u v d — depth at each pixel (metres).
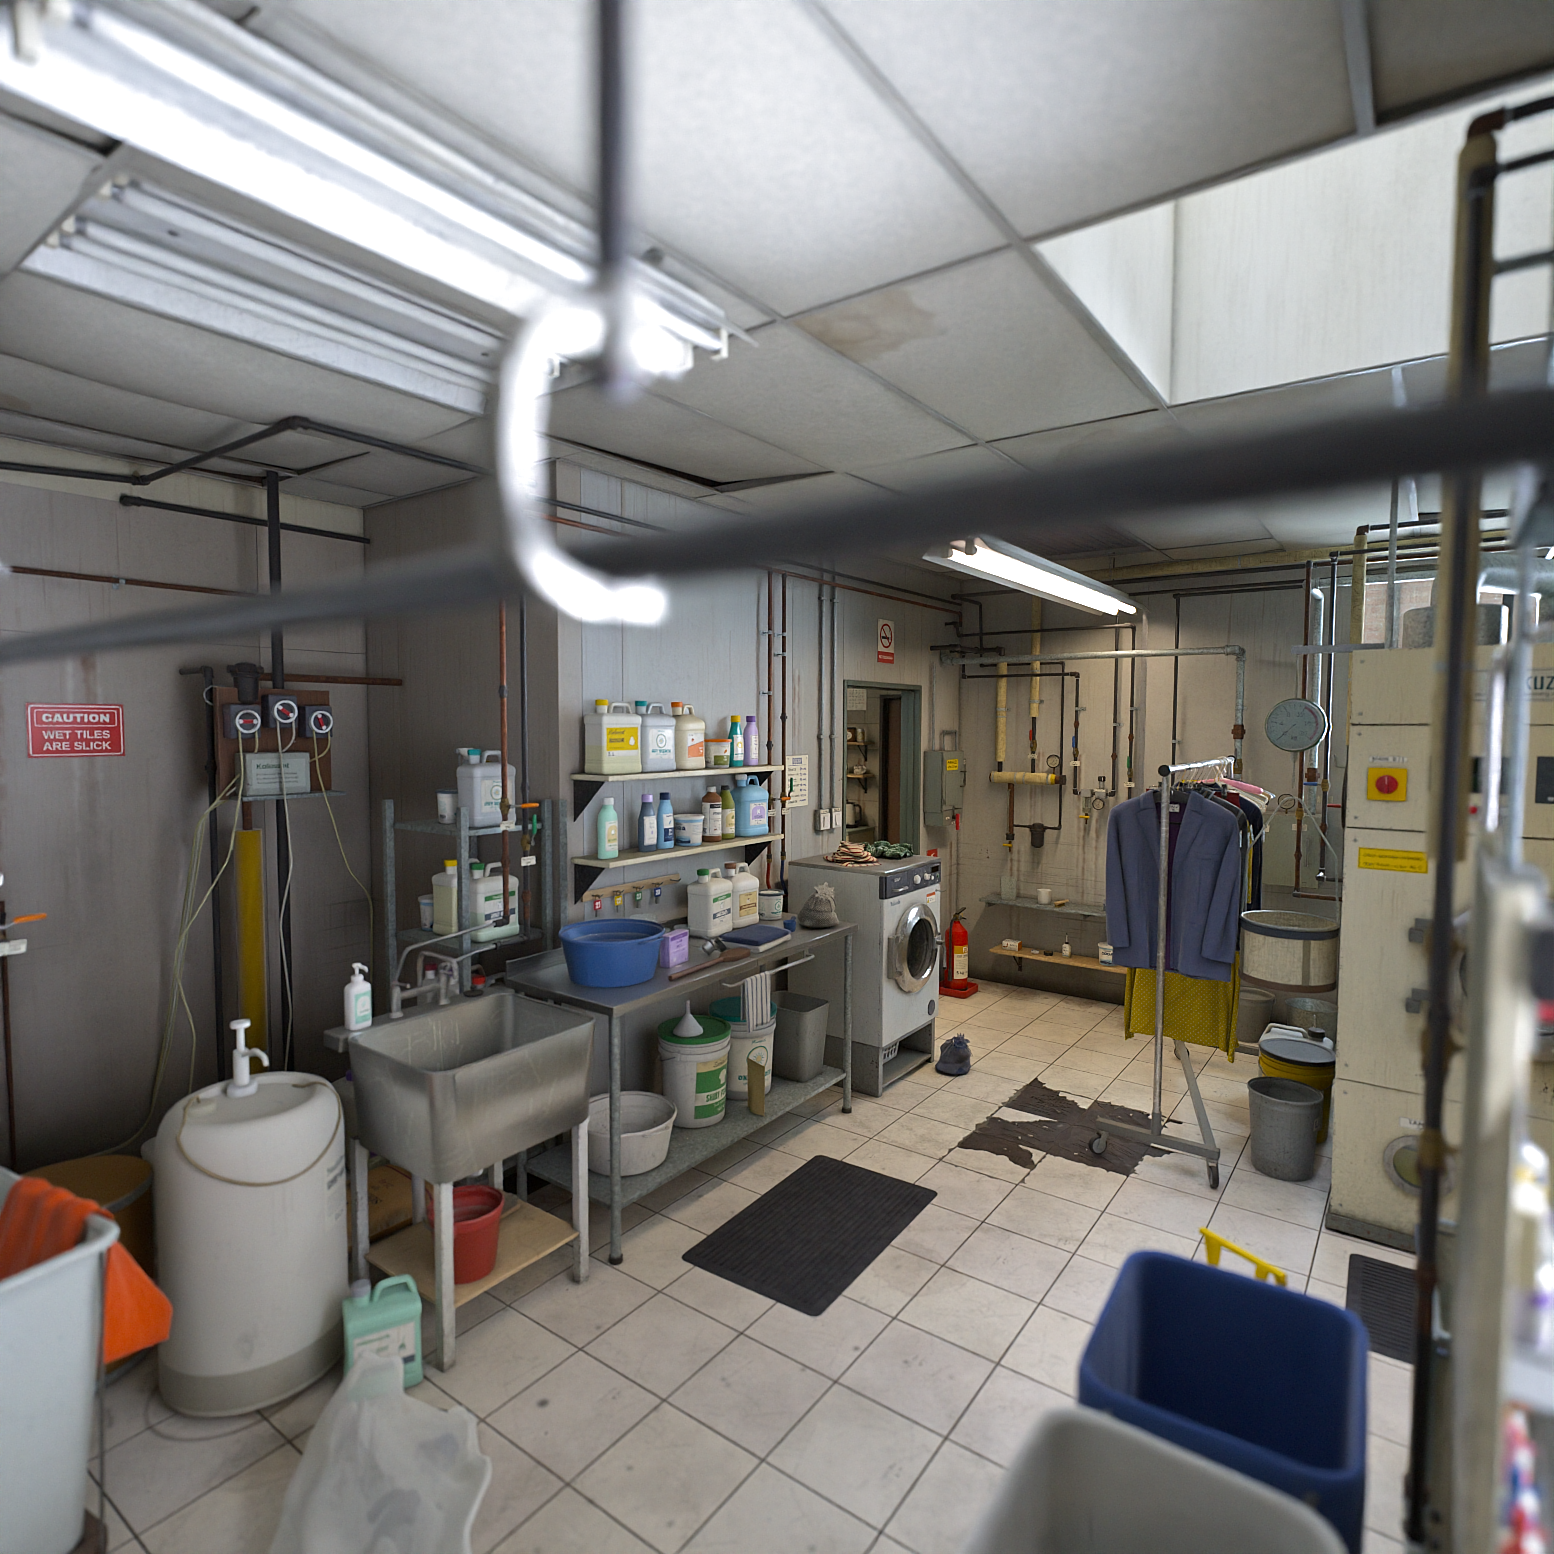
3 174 1.607
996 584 6.179
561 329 0.438
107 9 1.082
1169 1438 1.261
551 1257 3.045
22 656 1.035
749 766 4.189
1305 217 2.602
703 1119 3.599
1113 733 5.656
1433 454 0.260
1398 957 3.092
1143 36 1.289
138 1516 2.048
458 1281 2.616
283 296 2.246
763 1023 3.489
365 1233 2.767
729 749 4.042
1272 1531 1.133
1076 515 0.322
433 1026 2.936
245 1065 2.582
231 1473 2.166
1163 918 3.603
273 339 2.410
